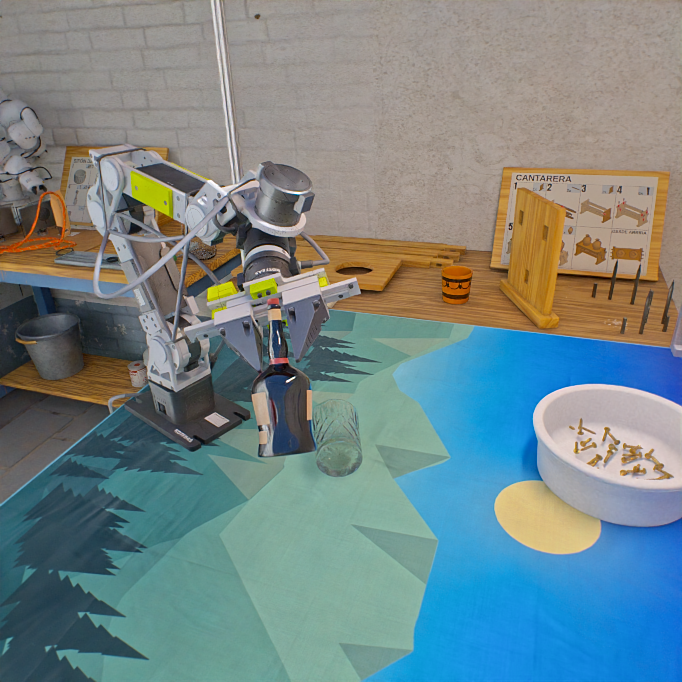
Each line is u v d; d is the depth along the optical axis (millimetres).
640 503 716
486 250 2045
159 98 2211
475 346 1198
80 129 2405
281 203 647
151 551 733
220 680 579
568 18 1659
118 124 2324
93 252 2016
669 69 1631
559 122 1786
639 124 1716
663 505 717
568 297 1649
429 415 981
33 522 787
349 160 2067
